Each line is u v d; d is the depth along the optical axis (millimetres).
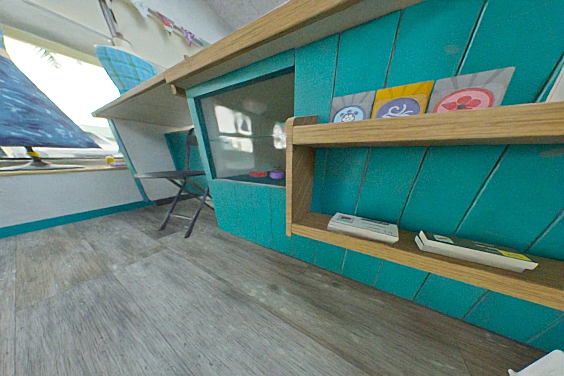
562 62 181
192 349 337
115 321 392
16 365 309
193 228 893
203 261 616
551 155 209
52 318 398
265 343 349
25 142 780
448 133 164
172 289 487
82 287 491
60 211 908
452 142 202
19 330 370
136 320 395
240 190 571
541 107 131
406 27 229
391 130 187
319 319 401
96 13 1147
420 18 220
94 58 2442
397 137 187
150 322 391
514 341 356
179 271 562
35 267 576
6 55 771
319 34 278
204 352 332
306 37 286
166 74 453
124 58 1091
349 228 305
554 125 131
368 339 358
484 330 379
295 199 324
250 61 360
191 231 809
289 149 266
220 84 434
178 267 582
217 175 678
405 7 227
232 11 1775
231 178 664
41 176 831
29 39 1986
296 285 506
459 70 221
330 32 274
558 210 224
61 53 2196
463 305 338
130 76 1126
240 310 423
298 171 306
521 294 185
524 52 190
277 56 332
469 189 262
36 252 663
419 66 237
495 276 191
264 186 507
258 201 545
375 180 330
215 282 515
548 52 183
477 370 308
